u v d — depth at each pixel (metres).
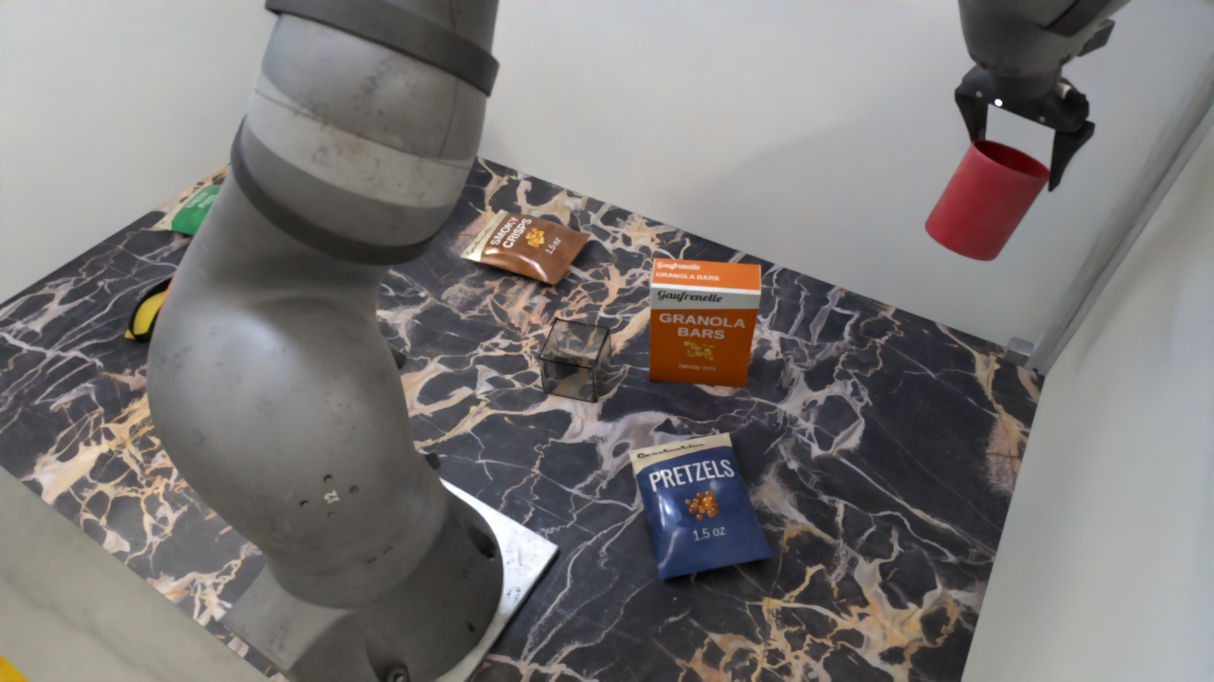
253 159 0.428
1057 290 0.963
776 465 0.938
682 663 0.776
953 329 1.090
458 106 0.431
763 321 1.108
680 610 0.814
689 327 0.943
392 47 0.400
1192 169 0.729
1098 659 0.450
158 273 1.207
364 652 0.703
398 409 0.541
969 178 0.720
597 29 1.076
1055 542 0.643
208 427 0.466
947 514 0.887
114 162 1.234
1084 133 0.638
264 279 0.502
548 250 1.169
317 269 0.503
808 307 1.126
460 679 0.759
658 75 1.072
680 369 1.008
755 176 1.099
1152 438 0.521
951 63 0.847
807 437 0.966
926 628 0.796
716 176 1.139
